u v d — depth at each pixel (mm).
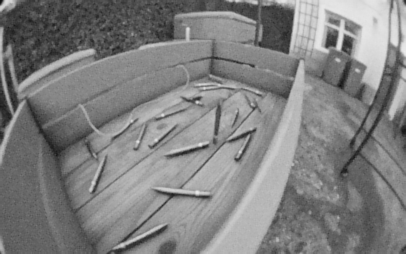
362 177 569
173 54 567
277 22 2898
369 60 1585
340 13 1530
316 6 1866
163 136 394
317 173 658
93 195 241
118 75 413
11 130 78
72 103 312
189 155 357
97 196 241
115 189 264
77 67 865
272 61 610
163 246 187
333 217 430
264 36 3473
